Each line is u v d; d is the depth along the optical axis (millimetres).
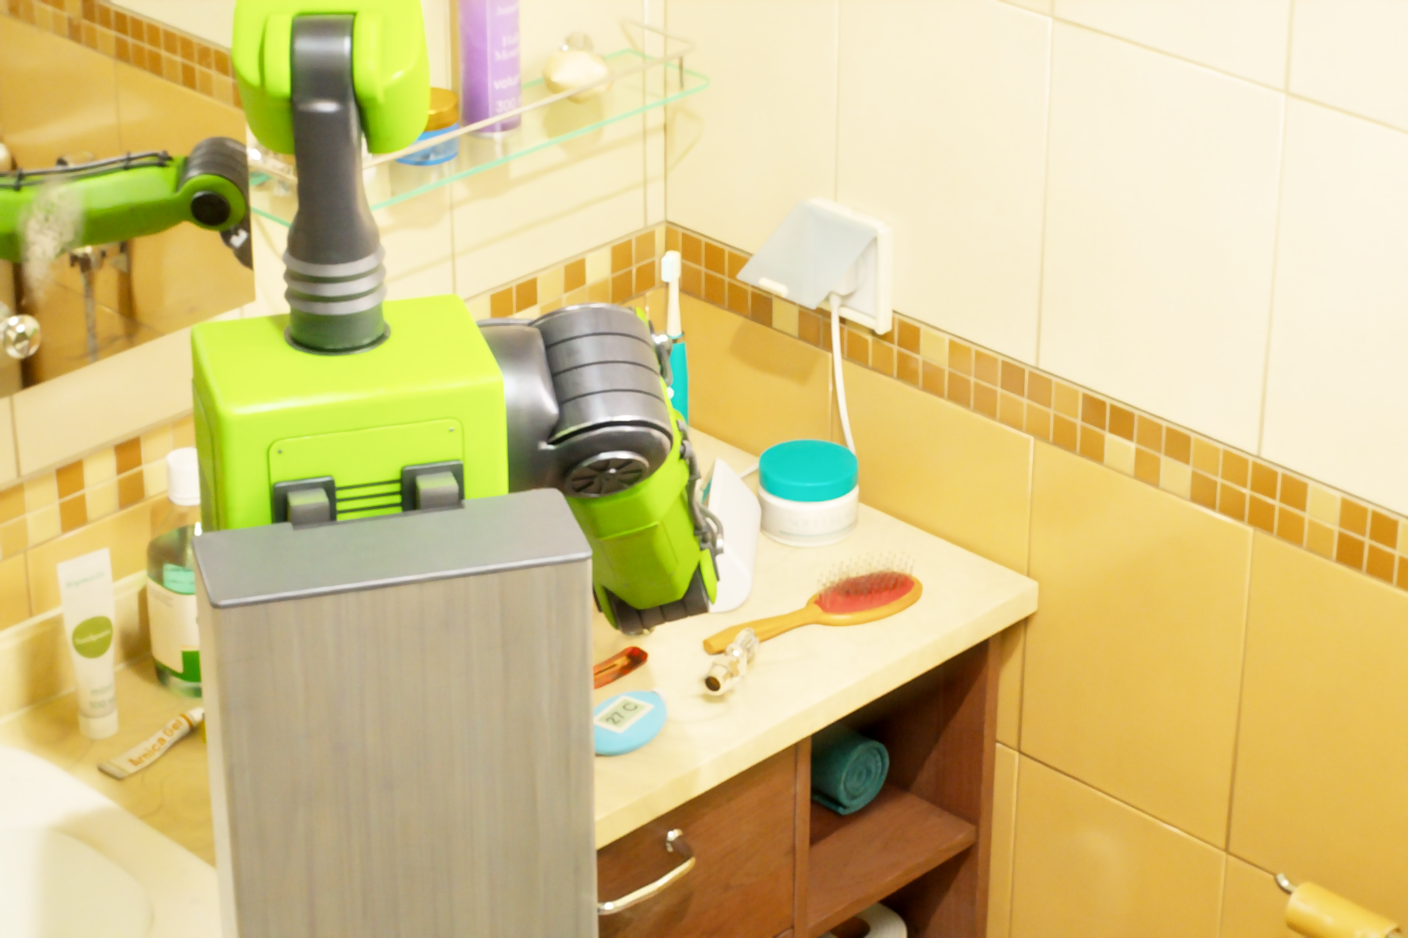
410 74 2177
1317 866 3184
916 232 3289
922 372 3344
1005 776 3443
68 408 3050
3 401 2995
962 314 3281
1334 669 3094
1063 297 3182
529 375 2295
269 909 2195
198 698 3121
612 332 2328
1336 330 2969
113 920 2870
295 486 2195
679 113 3468
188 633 3082
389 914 2221
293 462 2192
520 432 2291
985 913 3480
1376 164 2882
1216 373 3081
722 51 3396
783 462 3378
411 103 2207
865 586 3233
